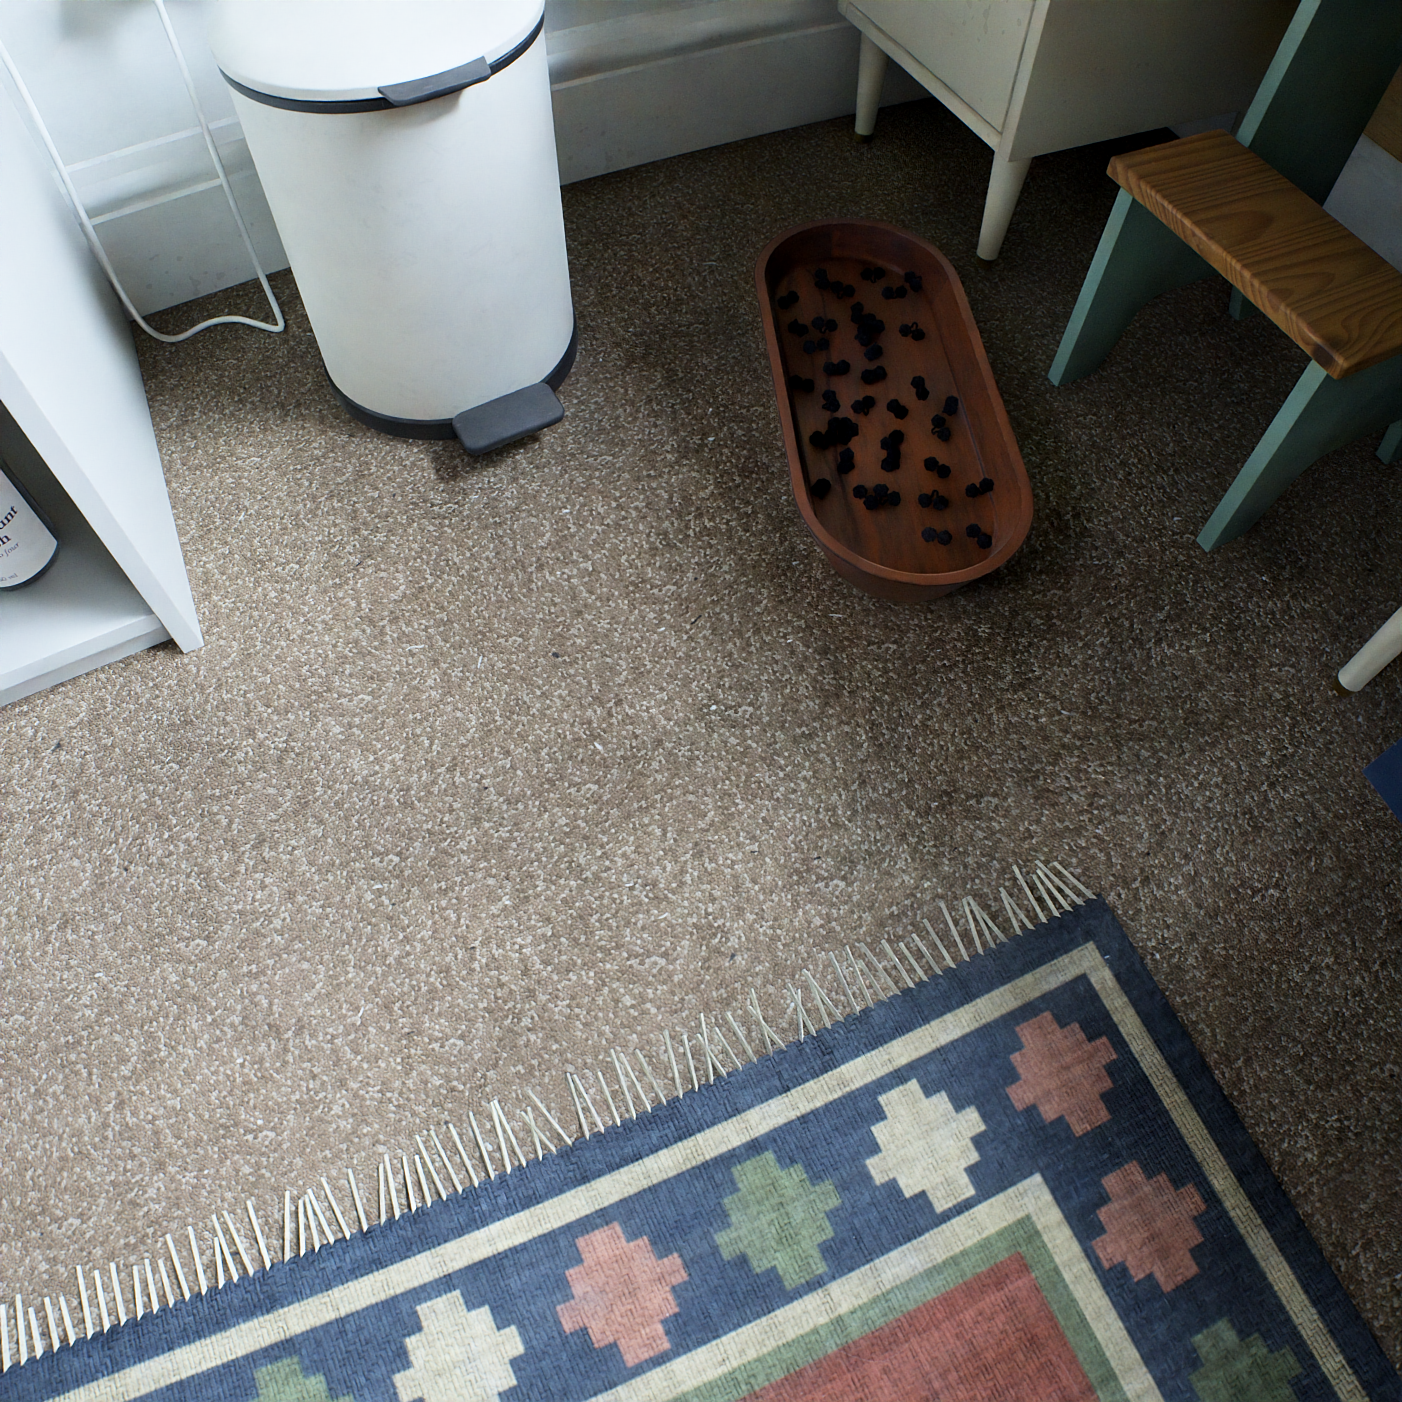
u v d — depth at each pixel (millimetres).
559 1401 582
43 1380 577
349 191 719
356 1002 704
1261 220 764
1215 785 791
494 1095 676
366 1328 599
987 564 805
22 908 729
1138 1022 697
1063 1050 688
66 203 901
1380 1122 666
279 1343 593
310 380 990
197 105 867
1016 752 803
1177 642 855
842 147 1190
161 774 784
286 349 1012
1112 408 986
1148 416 982
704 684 829
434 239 766
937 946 729
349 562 883
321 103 656
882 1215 637
